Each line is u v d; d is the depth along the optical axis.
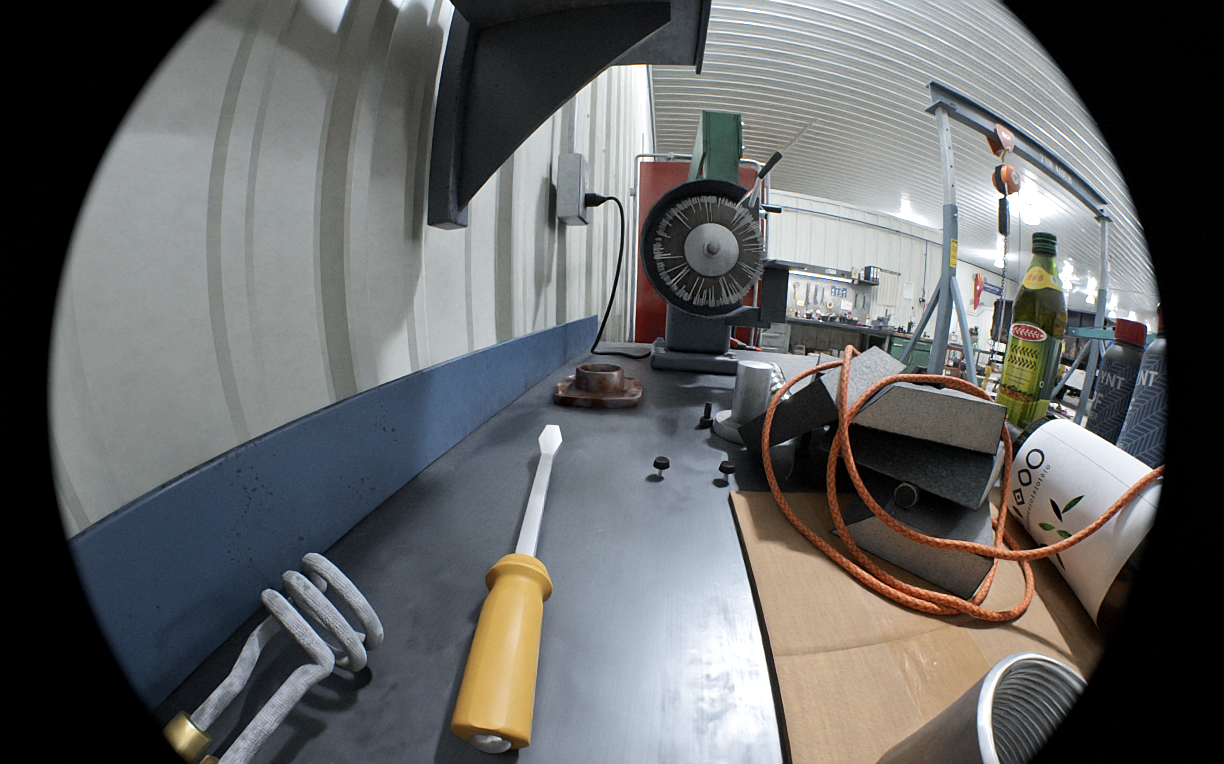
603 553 0.149
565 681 0.086
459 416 0.257
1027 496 0.098
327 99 0.112
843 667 0.076
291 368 0.142
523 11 0.156
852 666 0.075
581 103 0.631
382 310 0.214
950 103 1.010
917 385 0.163
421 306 0.255
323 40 0.085
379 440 0.168
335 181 0.137
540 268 0.538
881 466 0.146
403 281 0.232
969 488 0.099
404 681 0.075
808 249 4.300
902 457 0.139
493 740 0.052
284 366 0.137
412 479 0.200
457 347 0.325
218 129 0.059
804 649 0.087
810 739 0.055
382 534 0.145
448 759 0.053
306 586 0.060
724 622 0.108
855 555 0.124
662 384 0.450
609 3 0.152
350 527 0.142
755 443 0.237
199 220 0.069
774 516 0.167
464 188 0.221
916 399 0.124
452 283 0.302
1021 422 0.183
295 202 0.121
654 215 0.402
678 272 0.403
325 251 0.149
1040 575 0.071
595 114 0.719
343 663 0.063
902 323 4.301
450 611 0.108
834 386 0.155
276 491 0.099
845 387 0.149
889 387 0.140
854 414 0.146
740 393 0.275
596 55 0.173
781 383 0.320
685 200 0.374
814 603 0.107
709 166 0.847
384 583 0.115
